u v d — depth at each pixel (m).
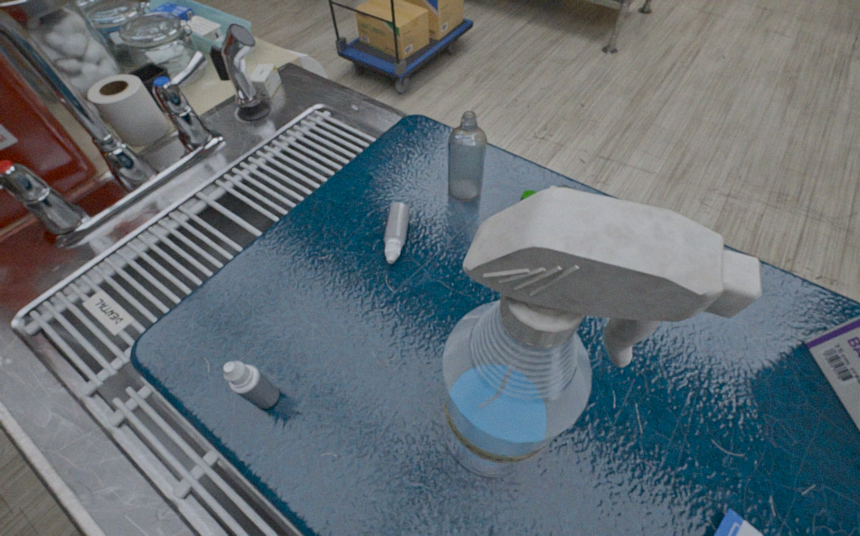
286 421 0.362
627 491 0.326
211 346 0.403
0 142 0.480
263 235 0.482
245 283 0.444
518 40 2.558
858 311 0.413
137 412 0.463
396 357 0.393
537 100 2.201
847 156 1.912
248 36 0.573
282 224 0.491
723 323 0.408
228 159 0.603
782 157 1.916
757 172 1.863
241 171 0.609
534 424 0.202
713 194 1.791
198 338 0.408
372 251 0.466
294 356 0.396
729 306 0.118
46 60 0.426
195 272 0.622
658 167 1.893
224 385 0.381
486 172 0.536
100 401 0.419
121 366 0.435
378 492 0.329
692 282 0.111
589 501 0.323
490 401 0.202
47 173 0.534
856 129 2.020
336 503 0.325
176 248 0.513
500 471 0.307
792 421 0.354
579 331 0.406
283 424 0.360
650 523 0.314
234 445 0.351
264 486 0.333
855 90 2.202
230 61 0.582
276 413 0.366
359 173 0.539
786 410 0.359
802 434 0.348
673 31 2.587
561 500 0.324
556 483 0.330
